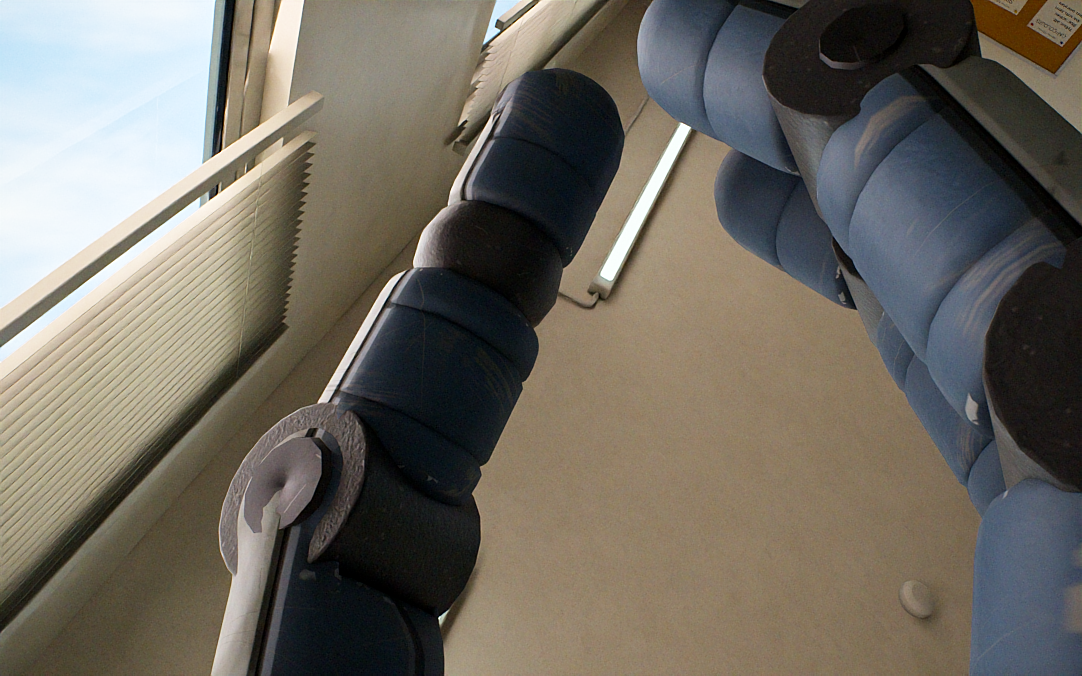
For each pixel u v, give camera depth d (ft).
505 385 0.300
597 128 0.332
